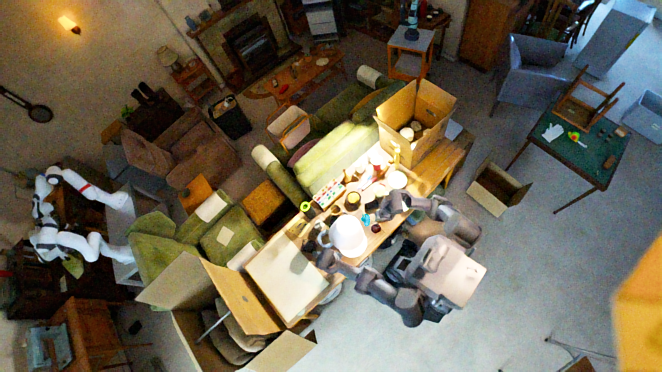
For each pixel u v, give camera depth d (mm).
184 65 3099
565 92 1840
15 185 2114
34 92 2158
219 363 1375
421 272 1014
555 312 1823
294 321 1497
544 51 2209
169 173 2378
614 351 1594
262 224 2314
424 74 2851
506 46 2287
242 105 3448
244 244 2075
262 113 3298
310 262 1638
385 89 2006
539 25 2637
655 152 2188
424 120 1866
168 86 3318
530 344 1767
